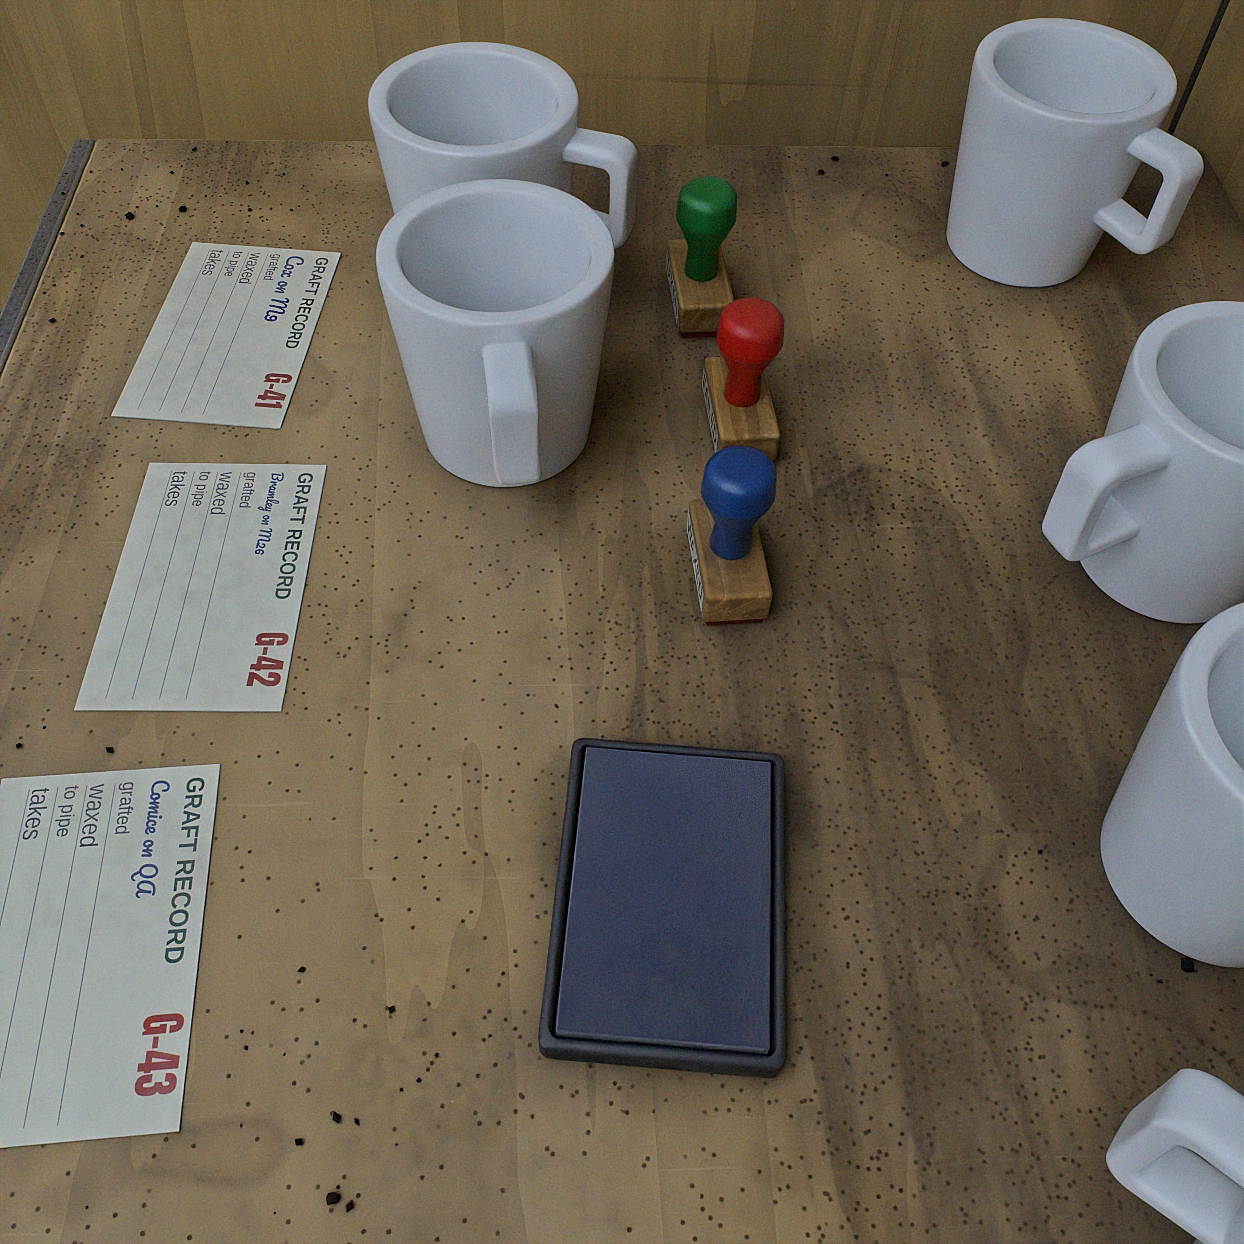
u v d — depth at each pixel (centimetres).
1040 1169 36.1
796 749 44.6
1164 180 53.7
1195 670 35.4
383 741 44.3
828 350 57.8
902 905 41.0
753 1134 36.5
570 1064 37.6
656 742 44.6
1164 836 36.9
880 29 68.3
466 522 50.7
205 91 70.1
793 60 69.6
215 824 42.1
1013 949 40.2
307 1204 35.0
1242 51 66.1
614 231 54.8
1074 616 48.6
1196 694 34.9
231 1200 35.0
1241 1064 38.2
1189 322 45.0
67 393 54.6
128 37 67.5
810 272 61.3
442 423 49.2
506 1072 37.4
